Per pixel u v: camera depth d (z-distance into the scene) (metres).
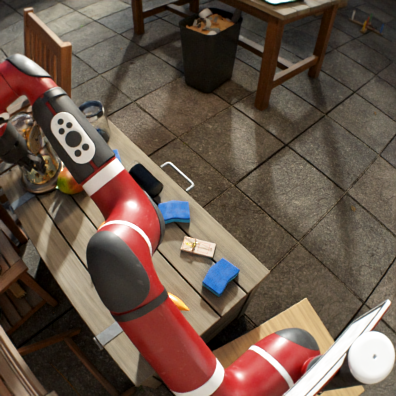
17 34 2.923
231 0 1.778
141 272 0.498
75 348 1.285
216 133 2.072
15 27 3.033
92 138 0.605
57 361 1.323
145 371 0.849
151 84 2.338
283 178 1.893
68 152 0.591
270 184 1.868
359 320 0.596
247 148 2.010
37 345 1.171
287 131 2.101
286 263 1.613
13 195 1.155
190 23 2.026
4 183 1.185
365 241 1.678
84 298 0.959
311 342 0.673
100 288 0.501
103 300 0.510
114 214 0.589
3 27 3.074
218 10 2.074
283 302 1.504
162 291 0.517
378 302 1.488
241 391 0.582
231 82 2.364
